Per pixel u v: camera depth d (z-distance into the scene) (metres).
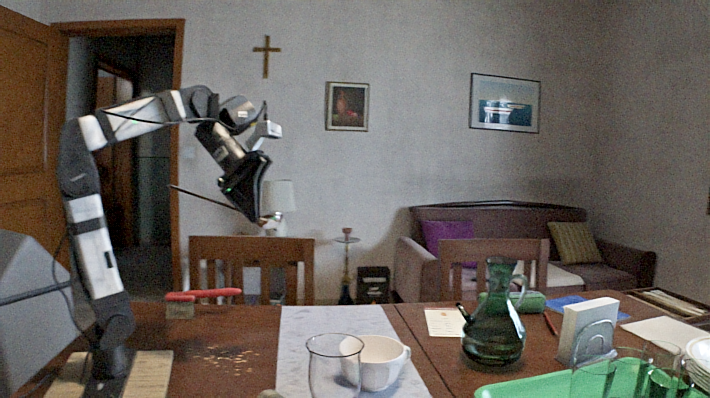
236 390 0.709
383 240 3.223
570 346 0.822
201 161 2.925
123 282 3.469
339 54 3.012
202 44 2.831
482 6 3.155
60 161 0.565
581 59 3.357
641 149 2.922
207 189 2.954
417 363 0.854
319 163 3.076
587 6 3.317
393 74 3.096
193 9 2.787
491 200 3.271
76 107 3.324
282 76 2.959
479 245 1.420
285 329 0.998
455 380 0.782
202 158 2.924
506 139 3.309
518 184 3.369
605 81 3.311
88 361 0.715
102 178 4.636
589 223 3.539
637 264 2.749
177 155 2.877
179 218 2.940
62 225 2.877
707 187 2.317
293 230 3.096
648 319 1.054
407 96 3.133
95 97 3.663
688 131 2.464
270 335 0.960
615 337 0.959
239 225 3.023
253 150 0.779
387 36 3.056
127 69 4.397
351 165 3.118
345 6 2.977
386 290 3.124
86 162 0.593
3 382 1.300
